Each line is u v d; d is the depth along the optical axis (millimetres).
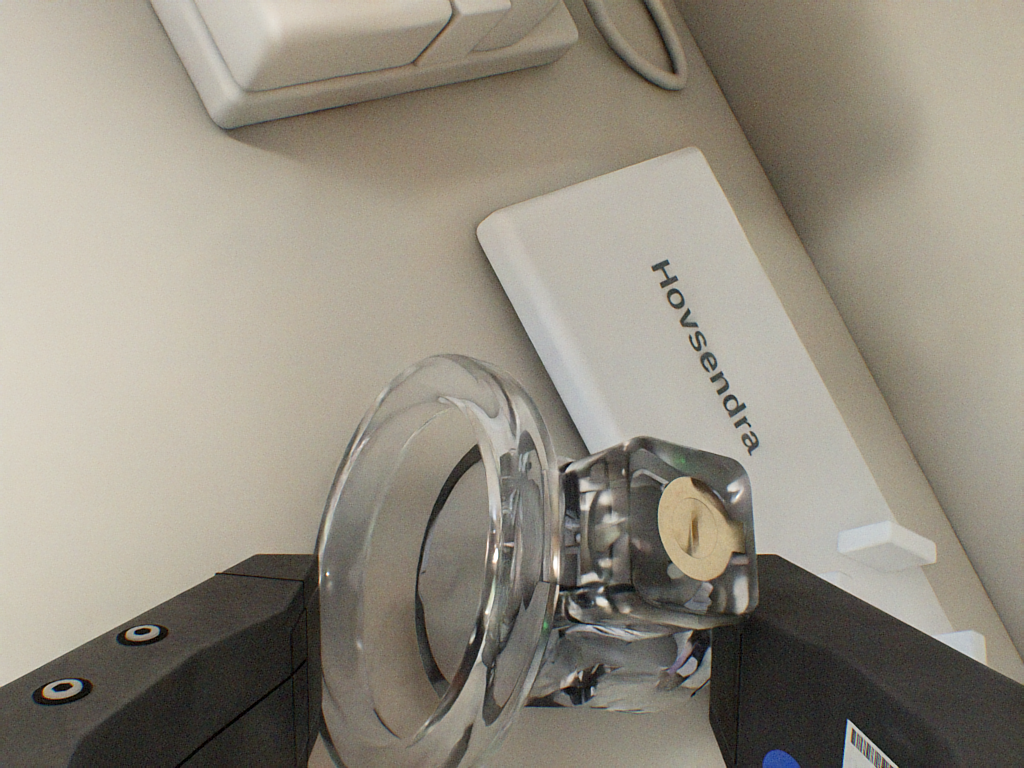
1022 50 220
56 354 148
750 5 259
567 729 178
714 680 141
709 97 265
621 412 194
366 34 165
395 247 190
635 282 208
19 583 135
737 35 265
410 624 167
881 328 266
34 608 136
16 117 155
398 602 167
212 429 158
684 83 254
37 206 153
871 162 252
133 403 152
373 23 165
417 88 201
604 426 192
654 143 245
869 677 105
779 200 274
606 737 183
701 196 230
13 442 140
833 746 112
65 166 157
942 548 263
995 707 99
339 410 172
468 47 193
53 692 99
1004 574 267
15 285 147
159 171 166
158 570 146
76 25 166
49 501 141
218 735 114
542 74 229
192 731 110
